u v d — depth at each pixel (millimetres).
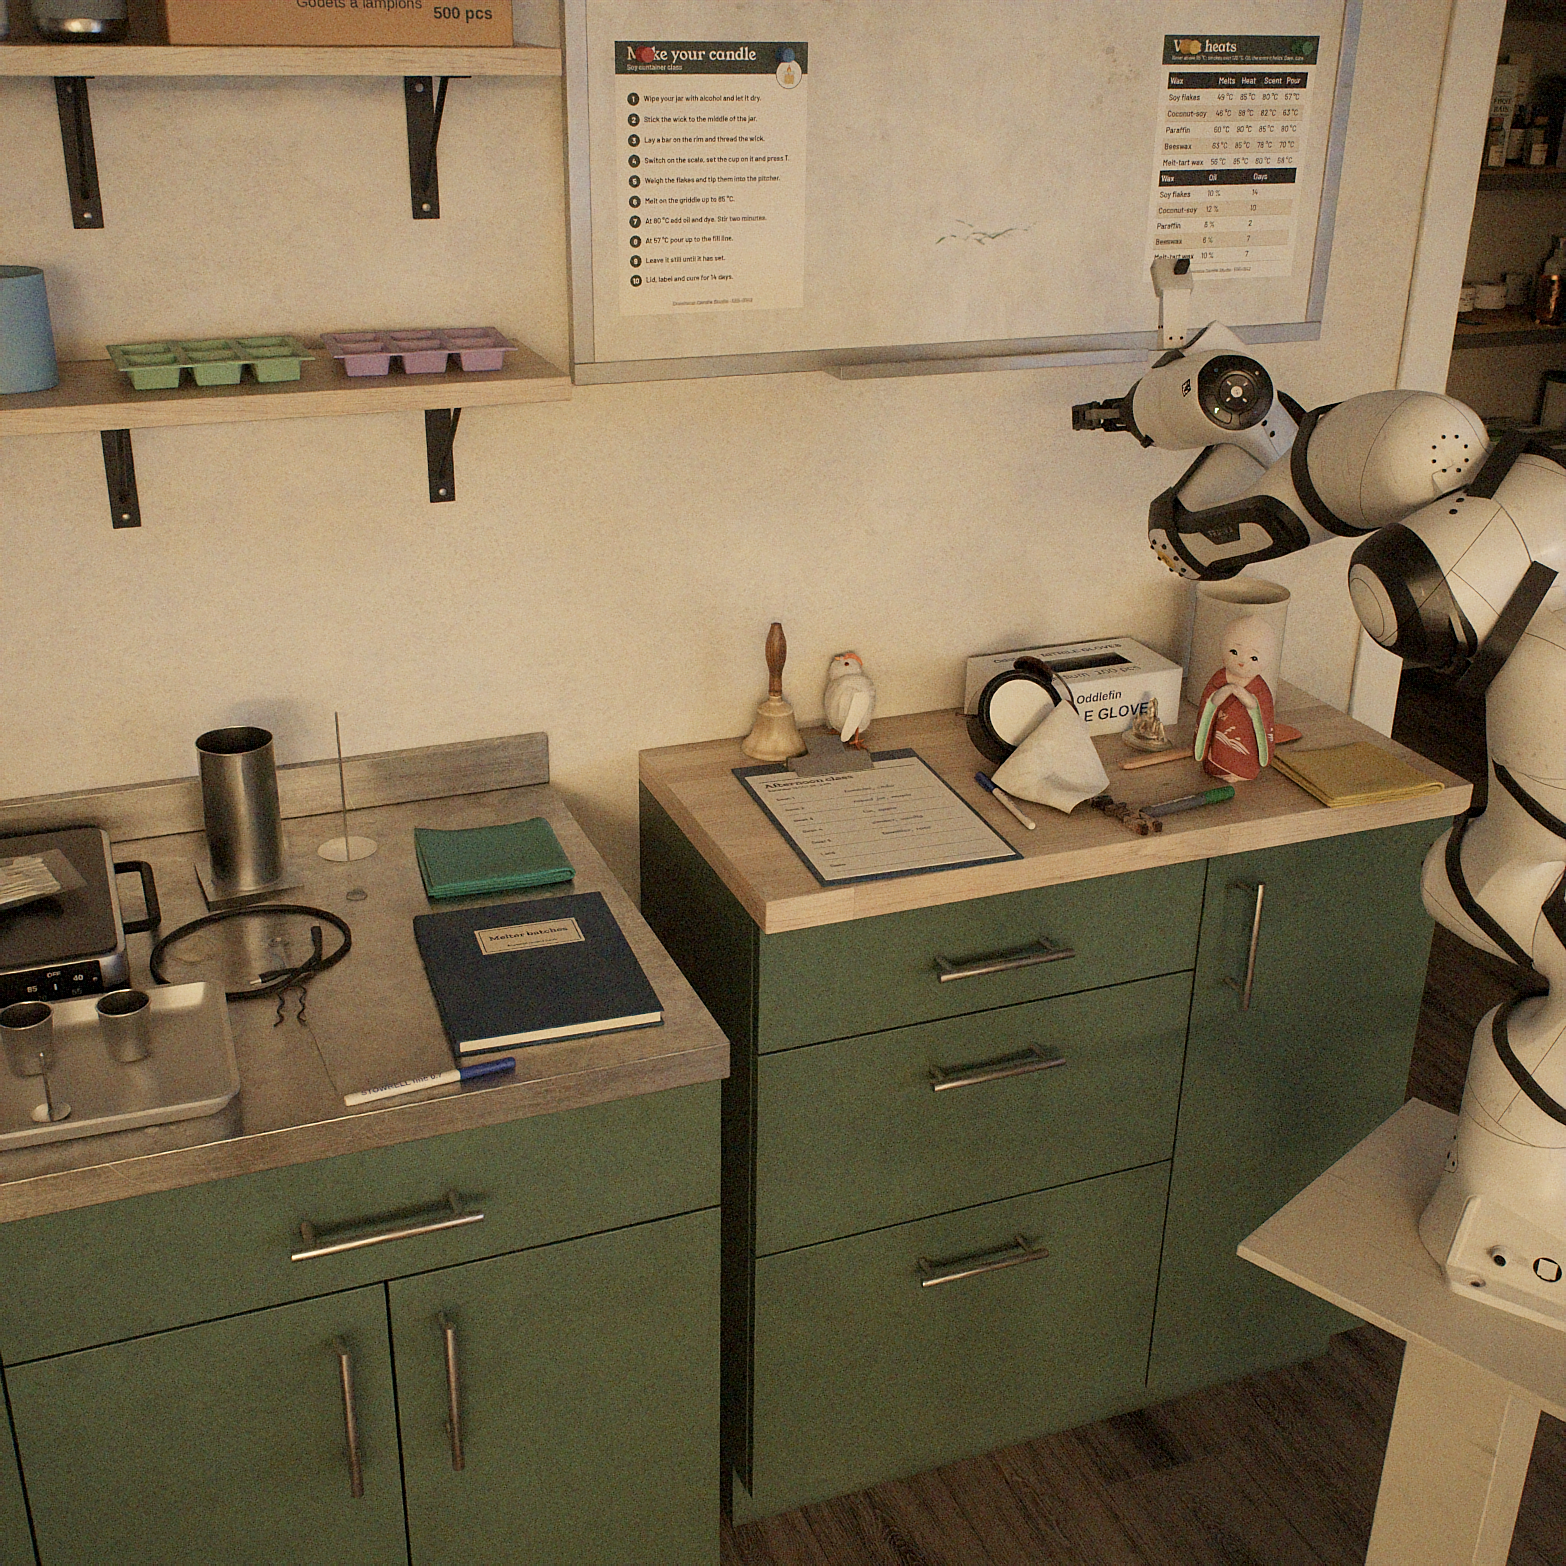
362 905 1914
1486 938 1552
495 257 1973
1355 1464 2450
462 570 2089
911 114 2068
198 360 1779
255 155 1847
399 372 1829
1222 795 2140
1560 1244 1568
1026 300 2208
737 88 1985
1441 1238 1643
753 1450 2206
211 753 1855
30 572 1916
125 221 1826
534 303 2006
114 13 1620
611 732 2235
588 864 2011
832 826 2054
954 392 2236
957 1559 2291
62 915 1784
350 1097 1574
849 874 1946
